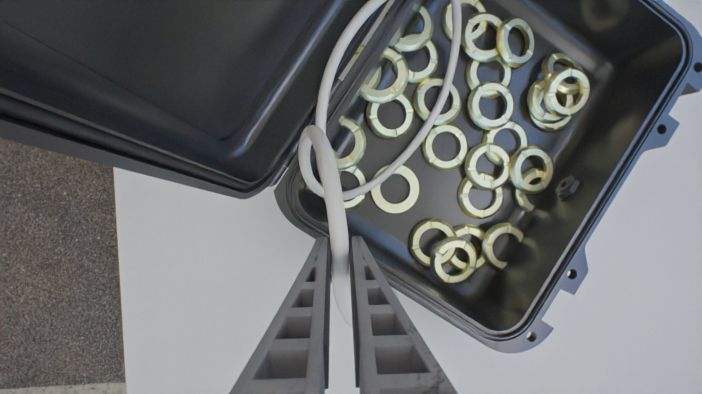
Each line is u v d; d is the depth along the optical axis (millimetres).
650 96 277
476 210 318
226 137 215
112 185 1097
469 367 331
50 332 1092
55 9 104
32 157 1072
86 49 118
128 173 296
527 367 337
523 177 320
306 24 222
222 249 305
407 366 94
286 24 206
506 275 305
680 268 350
